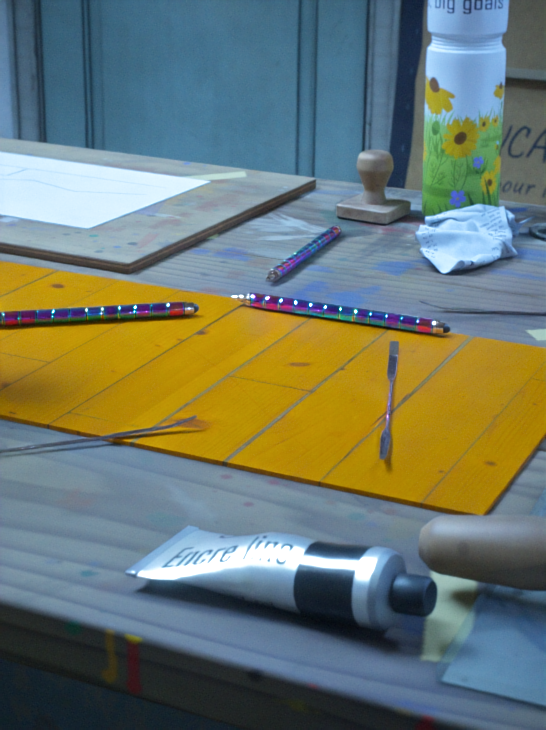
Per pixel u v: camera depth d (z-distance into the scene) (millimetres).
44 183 1221
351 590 552
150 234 1078
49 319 896
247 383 811
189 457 720
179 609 582
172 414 767
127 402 782
